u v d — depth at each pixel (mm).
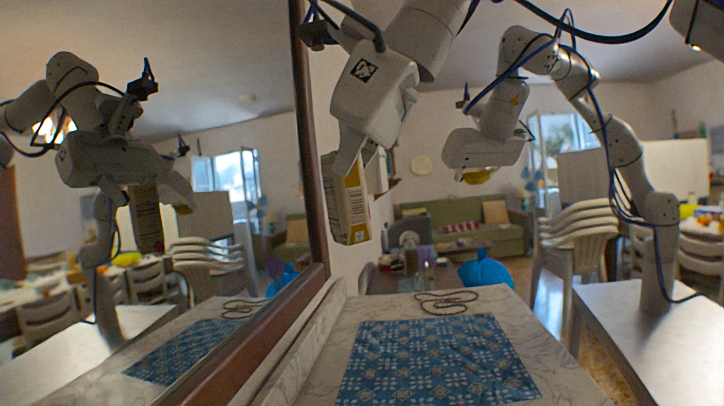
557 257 2073
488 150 584
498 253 3934
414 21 266
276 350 469
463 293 824
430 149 4849
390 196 4521
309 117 685
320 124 909
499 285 835
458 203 4618
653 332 499
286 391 412
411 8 270
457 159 571
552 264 2149
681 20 202
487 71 3860
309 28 306
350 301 877
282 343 495
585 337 1734
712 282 1063
